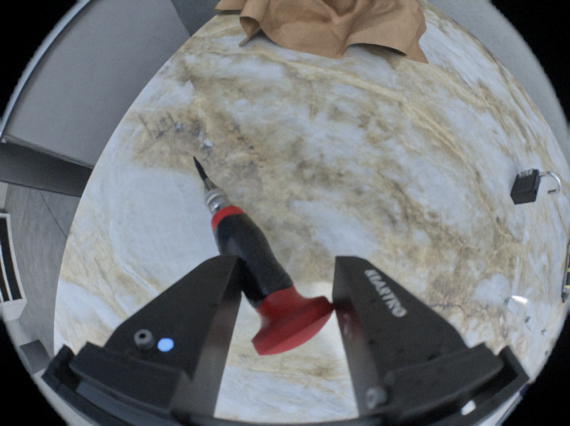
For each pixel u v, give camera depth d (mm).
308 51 193
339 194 186
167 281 186
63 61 181
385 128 188
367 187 186
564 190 173
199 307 74
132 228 190
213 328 67
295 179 188
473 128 185
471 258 179
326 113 190
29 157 309
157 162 192
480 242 179
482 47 192
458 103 187
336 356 178
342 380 177
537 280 170
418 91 189
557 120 173
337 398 175
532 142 181
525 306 169
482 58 190
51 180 362
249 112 192
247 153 190
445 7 218
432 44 193
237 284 108
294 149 189
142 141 194
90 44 213
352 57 193
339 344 179
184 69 198
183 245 187
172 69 198
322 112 190
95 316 187
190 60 198
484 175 182
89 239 191
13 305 773
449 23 195
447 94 188
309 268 184
